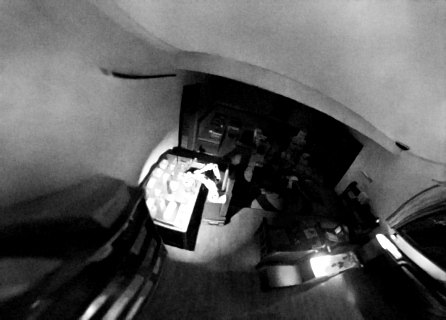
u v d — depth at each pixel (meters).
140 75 0.959
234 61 1.638
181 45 1.067
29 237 0.554
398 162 2.808
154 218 1.409
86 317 0.707
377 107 0.794
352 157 4.426
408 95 0.384
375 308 1.863
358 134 4.499
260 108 6.772
